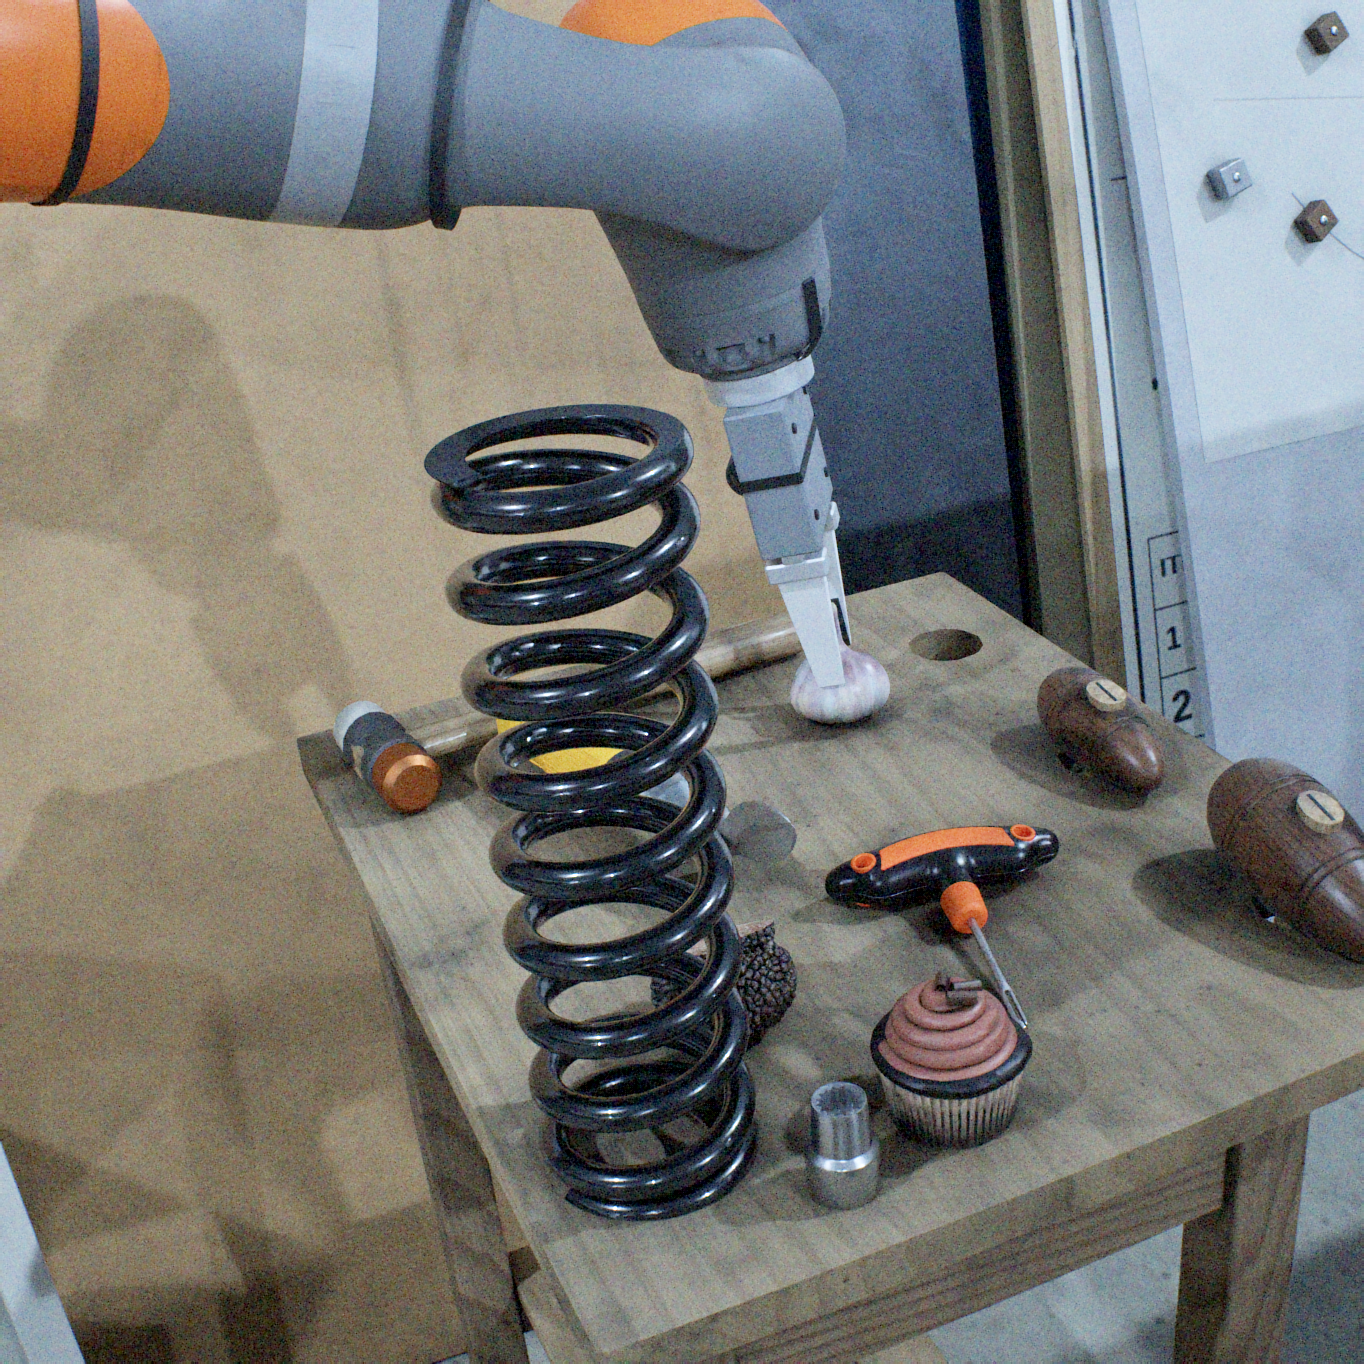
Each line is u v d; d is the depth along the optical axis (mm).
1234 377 1732
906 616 1190
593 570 584
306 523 1457
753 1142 722
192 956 1472
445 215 866
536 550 654
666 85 799
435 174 800
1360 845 805
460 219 1467
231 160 768
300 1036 1515
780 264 895
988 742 1024
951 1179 701
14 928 1415
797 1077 768
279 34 753
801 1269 663
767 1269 665
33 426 1368
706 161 813
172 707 1439
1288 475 1771
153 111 729
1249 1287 810
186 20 728
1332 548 1803
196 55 732
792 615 1006
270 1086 1512
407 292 1460
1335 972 796
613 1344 636
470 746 1051
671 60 802
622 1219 695
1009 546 1804
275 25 752
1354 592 1821
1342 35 1706
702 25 843
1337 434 1788
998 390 1759
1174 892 868
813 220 863
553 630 674
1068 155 1686
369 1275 1568
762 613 1615
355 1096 1541
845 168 1646
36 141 702
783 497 959
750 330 906
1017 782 980
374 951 1529
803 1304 663
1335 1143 1760
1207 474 1735
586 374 1525
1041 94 1662
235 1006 1491
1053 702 989
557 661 673
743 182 825
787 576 986
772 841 841
